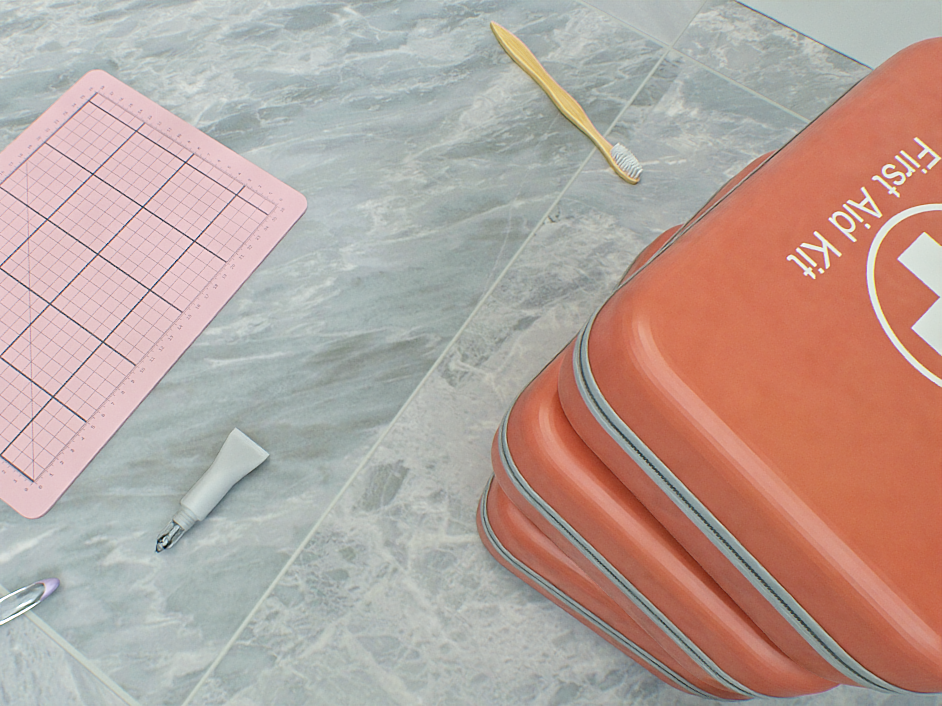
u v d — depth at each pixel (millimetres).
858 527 269
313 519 514
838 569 268
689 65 666
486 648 486
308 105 642
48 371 546
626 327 293
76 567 499
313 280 581
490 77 657
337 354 558
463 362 558
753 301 296
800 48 676
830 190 318
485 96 649
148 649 481
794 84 661
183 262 580
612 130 639
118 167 611
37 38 663
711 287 296
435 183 615
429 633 488
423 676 479
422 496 521
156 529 509
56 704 469
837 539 267
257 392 546
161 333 558
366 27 675
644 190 617
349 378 552
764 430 278
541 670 482
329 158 622
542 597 498
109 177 607
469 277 584
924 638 260
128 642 483
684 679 434
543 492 377
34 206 596
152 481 521
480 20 681
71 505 514
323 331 565
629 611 397
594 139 630
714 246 303
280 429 536
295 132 631
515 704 474
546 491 374
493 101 647
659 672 455
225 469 506
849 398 286
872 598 264
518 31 677
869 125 331
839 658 289
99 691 472
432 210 606
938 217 318
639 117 644
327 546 507
